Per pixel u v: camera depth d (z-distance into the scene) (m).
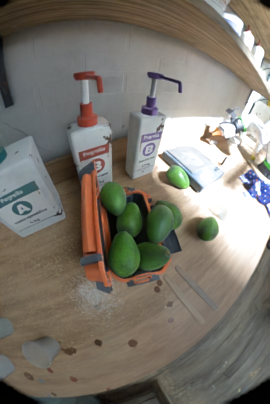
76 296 0.257
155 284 0.298
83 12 0.085
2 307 0.171
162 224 0.289
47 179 0.302
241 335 0.573
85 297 0.260
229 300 0.258
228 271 0.317
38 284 0.253
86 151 0.300
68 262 0.308
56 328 0.190
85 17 0.109
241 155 0.771
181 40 0.248
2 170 0.171
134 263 0.240
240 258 0.342
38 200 0.270
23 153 0.199
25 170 0.202
